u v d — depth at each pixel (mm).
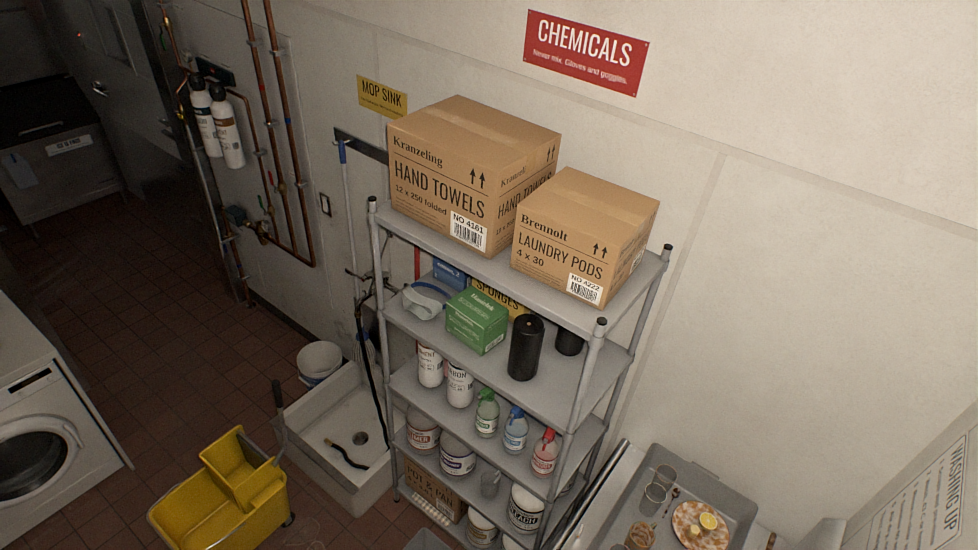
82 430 2516
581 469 2374
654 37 1299
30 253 3999
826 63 1117
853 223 1233
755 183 1322
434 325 1851
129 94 3550
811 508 1706
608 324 1337
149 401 3116
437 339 1803
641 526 1756
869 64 1075
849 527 1599
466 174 1387
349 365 3087
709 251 1486
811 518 1726
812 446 1592
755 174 1312
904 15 1008
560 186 1424
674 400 1837
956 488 1121
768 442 1682
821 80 1137
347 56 1990
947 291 1185
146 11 2540
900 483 1415
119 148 4328
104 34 3409
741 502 1819
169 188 3938
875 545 1351
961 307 1184
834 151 1186
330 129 2275
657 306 1686
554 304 1378
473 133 1466
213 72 2560
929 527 1142
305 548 2568
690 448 1902
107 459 2696
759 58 1186
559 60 1476
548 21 1440
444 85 1774
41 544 2499
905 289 1234
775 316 1461
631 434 2057
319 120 2291
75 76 4139
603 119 1486
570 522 1815
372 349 2949
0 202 4095
